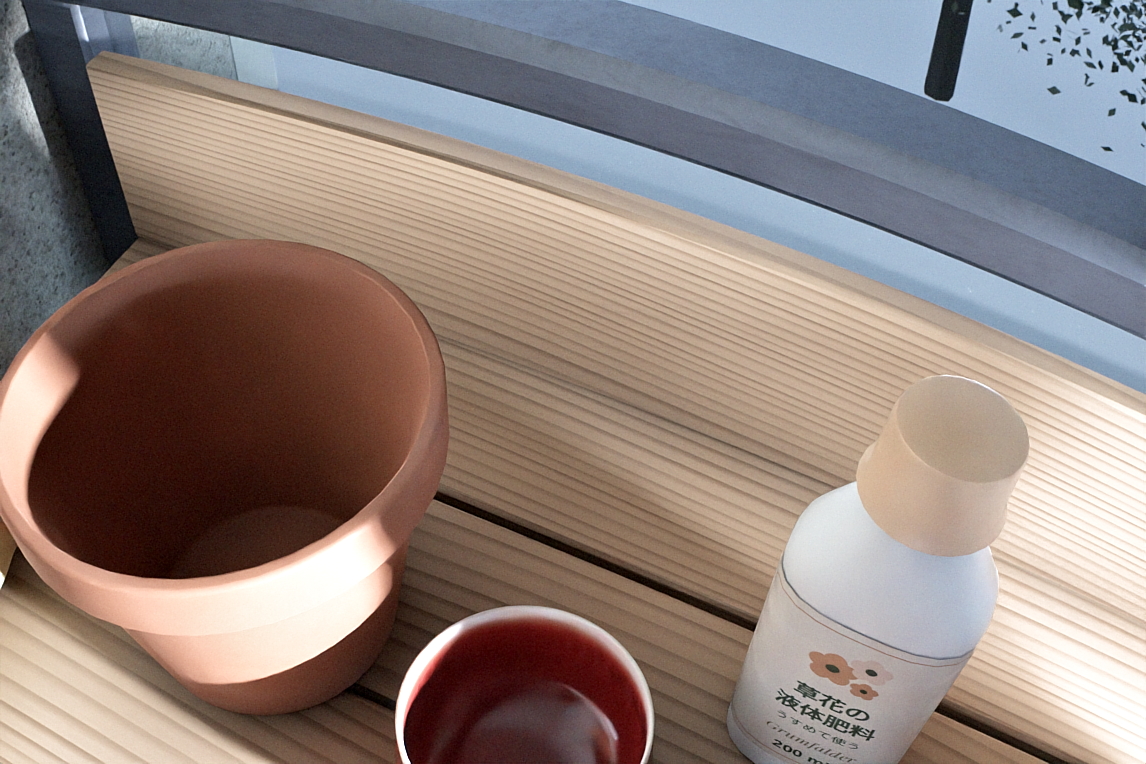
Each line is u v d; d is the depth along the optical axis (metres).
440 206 0.434
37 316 0.573
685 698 0.431
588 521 0.463
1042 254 0.353
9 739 0.420
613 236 0.410
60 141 0.525
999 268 0.366
